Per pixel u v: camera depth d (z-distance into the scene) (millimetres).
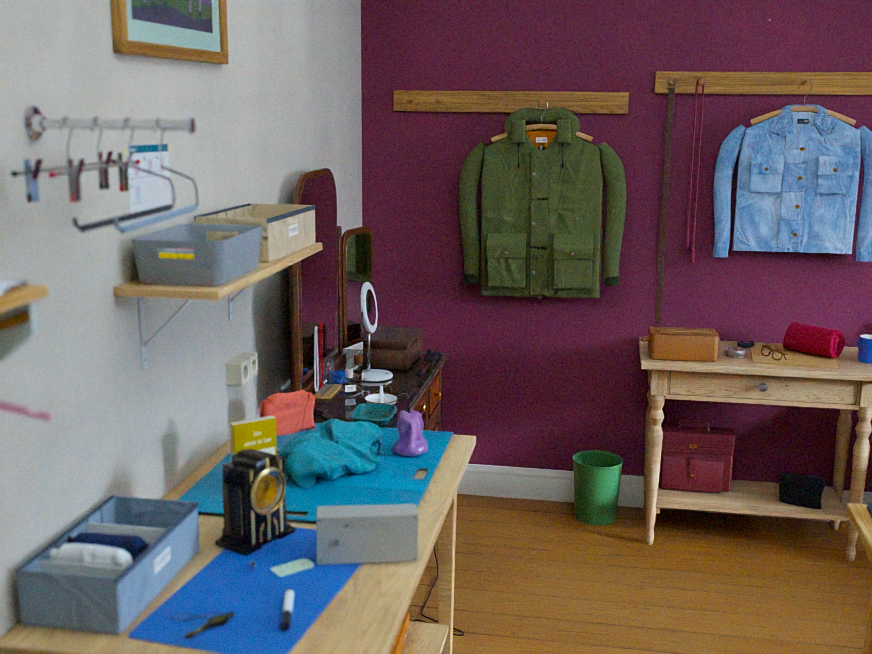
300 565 2073
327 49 3663
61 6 1906
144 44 2197
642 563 3804
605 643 3236
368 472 2578
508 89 4073
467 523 4151
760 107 3921
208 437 2719
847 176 3820
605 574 3712
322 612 1890
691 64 3932
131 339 2250
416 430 2688
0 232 1748
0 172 1740
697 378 3788
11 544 1825
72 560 1870
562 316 4231
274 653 1744
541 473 4383
